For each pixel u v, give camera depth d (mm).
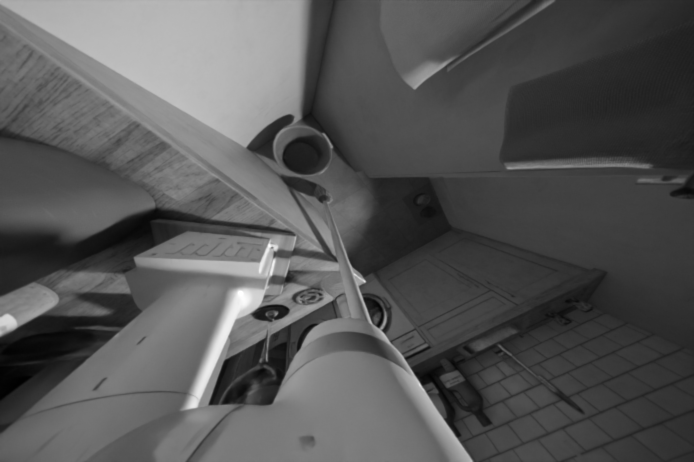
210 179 189
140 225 198
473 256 1244
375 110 470
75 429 68
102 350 100
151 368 92
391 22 214
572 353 945
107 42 189
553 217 775
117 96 160
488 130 291
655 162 148
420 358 889
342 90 511
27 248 95
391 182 1188
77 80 131
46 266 130
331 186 1097
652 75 120
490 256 1177
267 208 242
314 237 330
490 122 279
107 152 157
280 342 1566
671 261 581
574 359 926
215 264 156
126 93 183
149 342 103
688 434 655
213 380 282
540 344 1032
